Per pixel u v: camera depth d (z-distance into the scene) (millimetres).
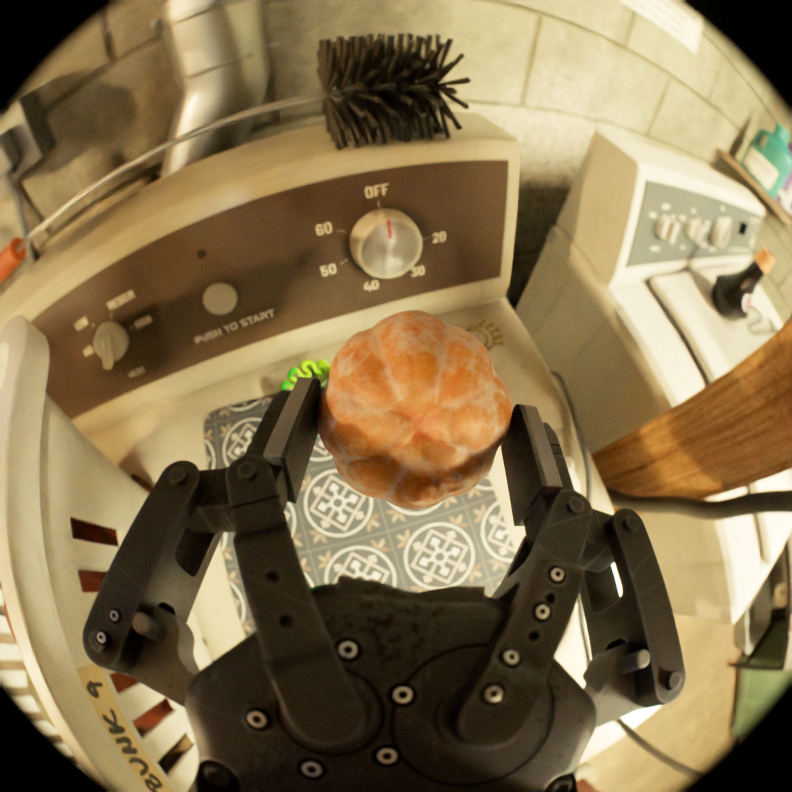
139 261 196
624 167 262
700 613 264
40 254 285
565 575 57
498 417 99
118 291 203
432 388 94
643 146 272
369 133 188
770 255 228
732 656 699
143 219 180
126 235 179
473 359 98
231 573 243
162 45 149
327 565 252
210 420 299
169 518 62
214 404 308
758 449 135
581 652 215
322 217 233
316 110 342
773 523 218
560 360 538
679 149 492
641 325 357
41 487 93
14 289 166
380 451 95
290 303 279
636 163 243
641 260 347
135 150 267
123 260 188
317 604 56
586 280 411
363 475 99
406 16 226
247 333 284
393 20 230
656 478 255
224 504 74
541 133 458
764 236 723
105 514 150
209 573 243
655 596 55
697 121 378
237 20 131
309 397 102
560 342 522
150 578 50
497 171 242
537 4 195
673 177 255
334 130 191
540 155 509
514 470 106
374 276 265
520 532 266
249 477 74
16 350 81
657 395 342
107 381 252
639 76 301
